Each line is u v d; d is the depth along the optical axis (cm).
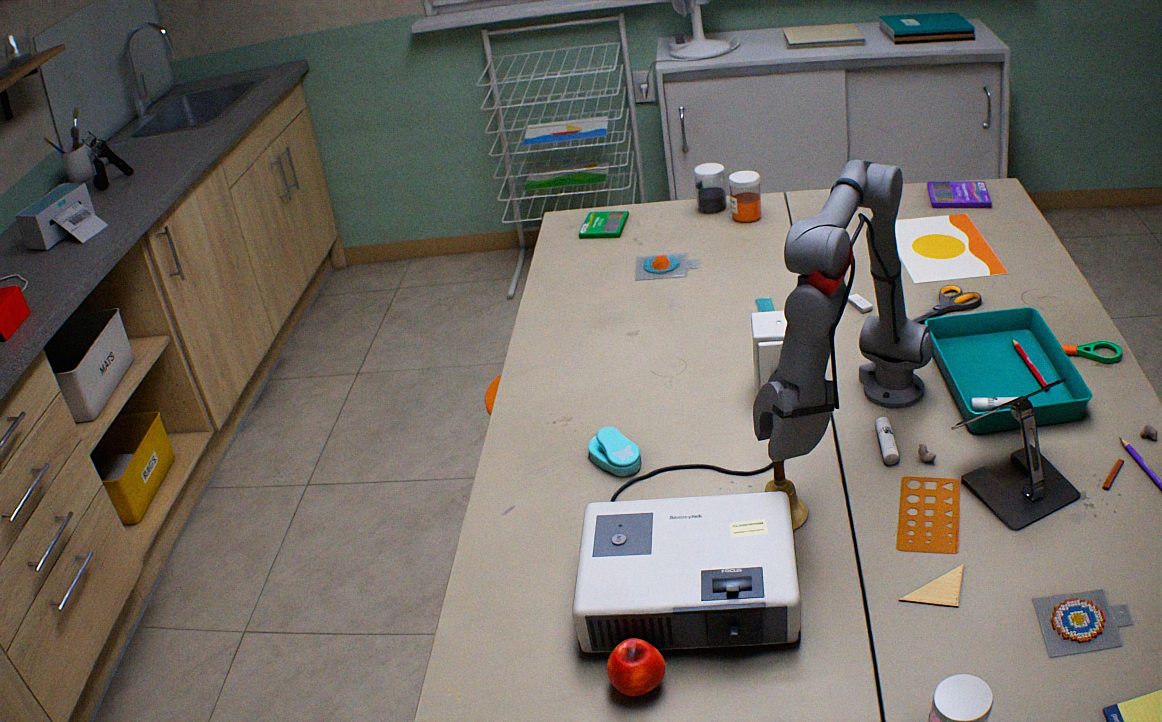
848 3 349.8
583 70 372.7
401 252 419.6
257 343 333.7
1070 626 122.7
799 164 344.4
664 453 168.9
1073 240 360.8
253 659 240.3
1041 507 143.2
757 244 227.1
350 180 404.1
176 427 300.2
